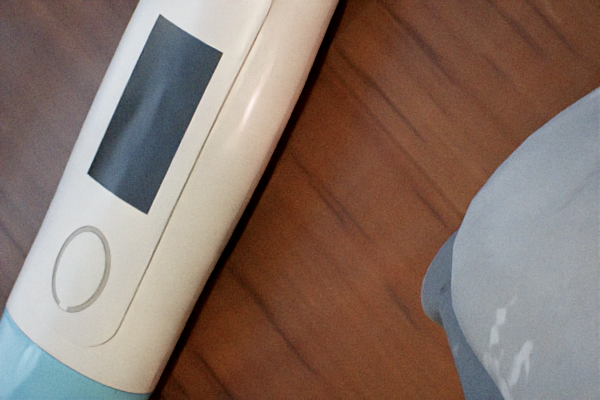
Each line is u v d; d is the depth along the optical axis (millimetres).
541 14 137
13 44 164
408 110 143
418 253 144
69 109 161
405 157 144
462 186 141
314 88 148
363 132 146
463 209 141
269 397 151
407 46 143
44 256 149
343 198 147
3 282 165
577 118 52
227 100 140
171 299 146
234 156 142
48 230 150
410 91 143
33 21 162
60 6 161
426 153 143
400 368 145
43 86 162
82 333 147
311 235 148
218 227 145
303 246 149
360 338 147
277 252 150
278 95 141
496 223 50
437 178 142
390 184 145
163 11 142
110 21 158
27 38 163
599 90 53
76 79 160
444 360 143
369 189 146
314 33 140
